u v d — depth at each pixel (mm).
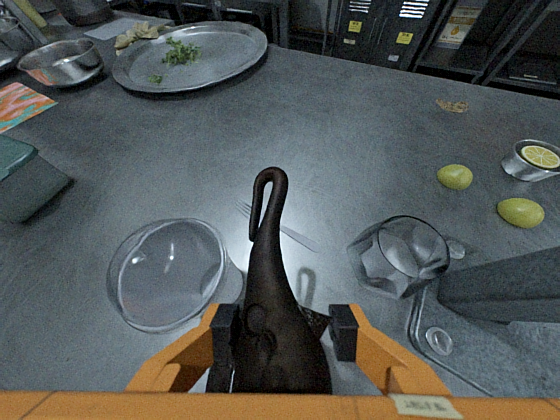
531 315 157
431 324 222
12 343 251
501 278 168
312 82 538
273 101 501
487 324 219
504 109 429
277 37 2517
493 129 399
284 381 71
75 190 383
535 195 315
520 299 150
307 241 295
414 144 391
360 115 450
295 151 401
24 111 552
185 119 484
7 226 348
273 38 2306
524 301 148
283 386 70
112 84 605
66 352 242
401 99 472
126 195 368
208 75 593
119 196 368
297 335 80
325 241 296
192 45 724
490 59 1561
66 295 278
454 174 320
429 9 1514
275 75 571
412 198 326
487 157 362
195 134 451
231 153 410
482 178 338
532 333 212
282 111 476
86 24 1054
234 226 319
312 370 73
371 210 319
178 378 61
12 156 320
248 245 300
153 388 56
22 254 317
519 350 206
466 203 315
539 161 309
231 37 741
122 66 622
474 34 1955
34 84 640
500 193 321
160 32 751
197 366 75
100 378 226
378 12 1676
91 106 544
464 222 298
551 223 289
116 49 750
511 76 1598
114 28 1006
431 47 1922
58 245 321
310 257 285
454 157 367
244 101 510
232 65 618
